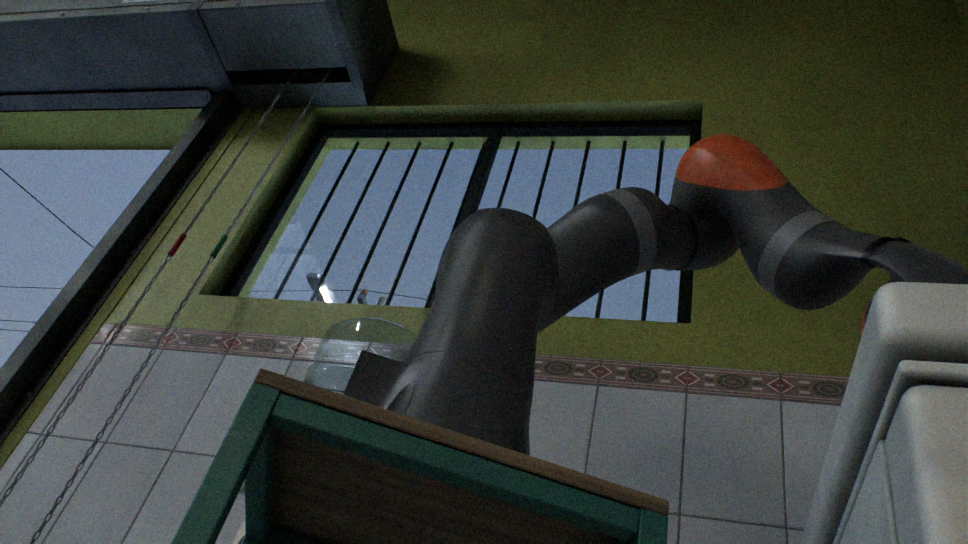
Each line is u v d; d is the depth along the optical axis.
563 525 0.781
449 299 0.950
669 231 1.150
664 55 2.693
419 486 0.789
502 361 0.906
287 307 2.146
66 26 2.841
